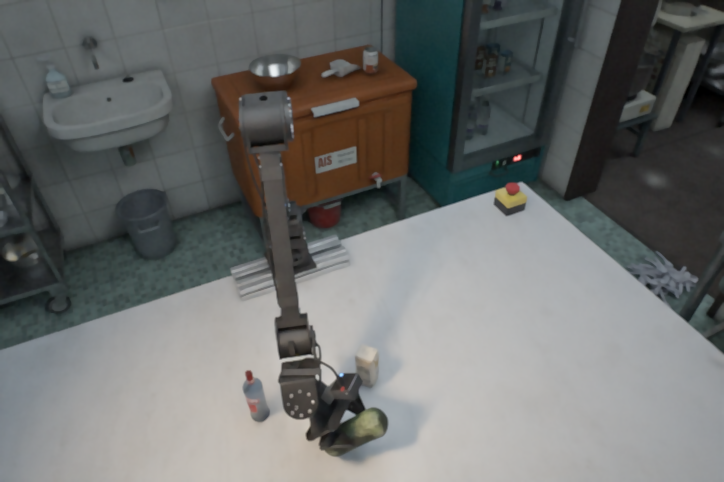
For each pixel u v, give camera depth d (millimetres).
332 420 932
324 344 1242
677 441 1043
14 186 2280
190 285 2500
